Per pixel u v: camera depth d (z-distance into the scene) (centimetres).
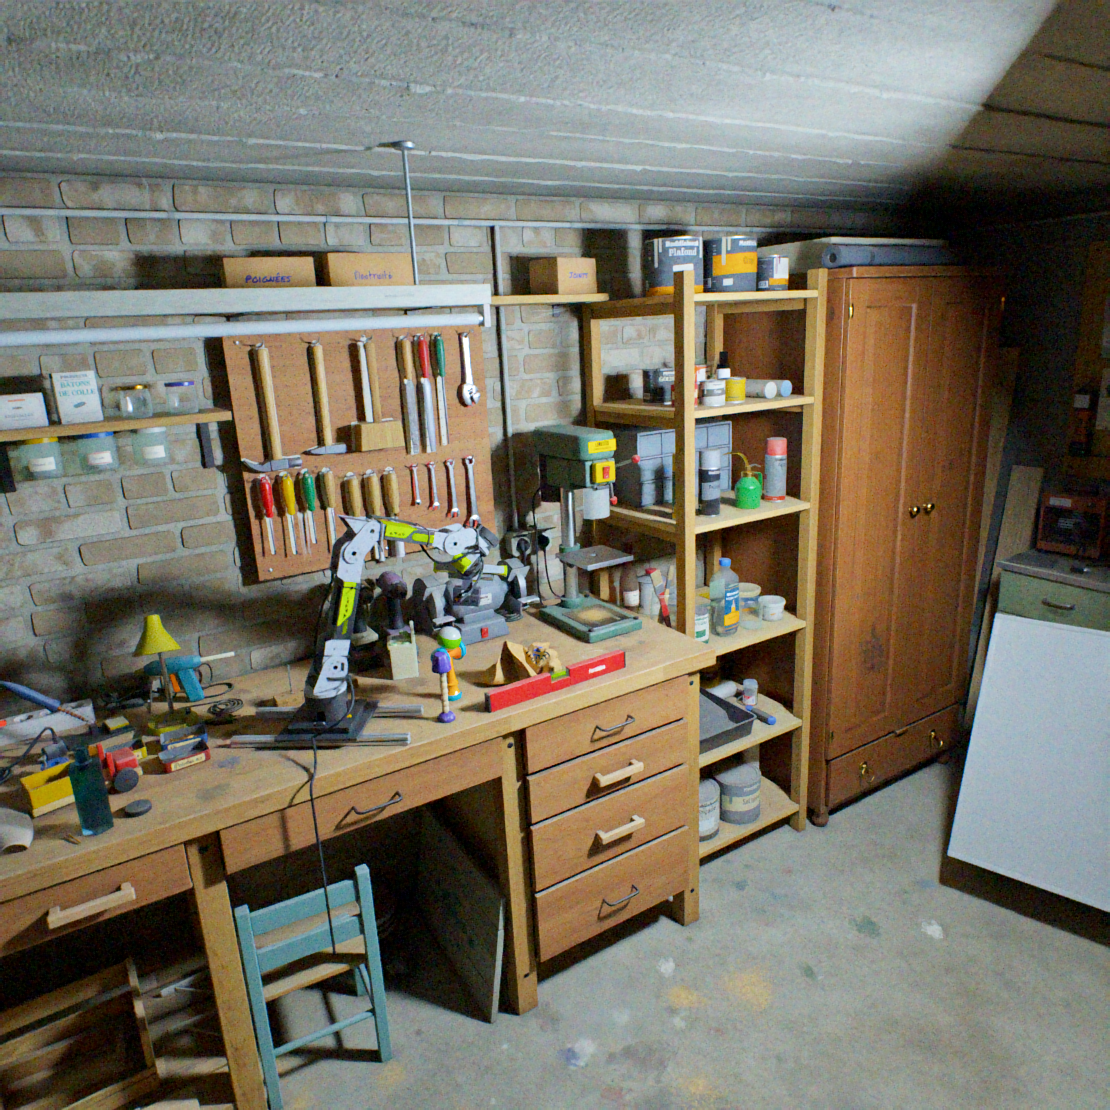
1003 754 242.4
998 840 238.3
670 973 225.6
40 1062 183.9
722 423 268.1
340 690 180.0
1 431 166.2
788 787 294.0
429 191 220.1
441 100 134.6
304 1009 219.8
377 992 197.1
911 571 278.2
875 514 261.5
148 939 220.6
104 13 93.9
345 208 209.1
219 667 215.9
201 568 208.3
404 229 218.2
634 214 255.6
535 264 230.5
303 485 211.2
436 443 231.2
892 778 314.3
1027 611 295.7
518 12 100.3
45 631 192.5
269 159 173.0
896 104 154.0
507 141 167.9
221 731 187.0
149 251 188.2
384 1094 193.9
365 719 183.2
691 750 228.3
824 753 276.3
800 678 270.0
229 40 104.1
